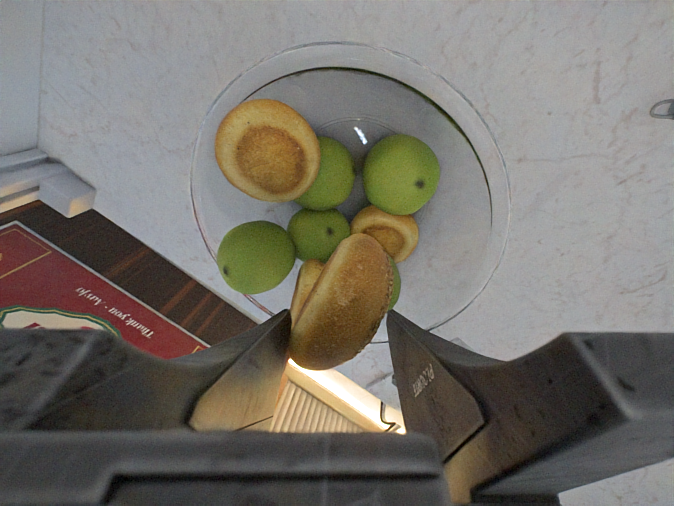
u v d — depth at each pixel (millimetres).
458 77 239
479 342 394
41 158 359
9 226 1166
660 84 216
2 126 311
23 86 303
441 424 77
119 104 310
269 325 111
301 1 232
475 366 61
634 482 499
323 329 111
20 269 1112
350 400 1940
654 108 216
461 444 66
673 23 198
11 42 269
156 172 348
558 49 217
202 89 285
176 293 1460
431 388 84
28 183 336
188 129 310
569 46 215
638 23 202
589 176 259
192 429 57
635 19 201
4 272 1077
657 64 211
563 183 266
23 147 347
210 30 256
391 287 132
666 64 210
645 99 223
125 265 1377
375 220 278
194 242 398
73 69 300
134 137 328
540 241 300
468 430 62
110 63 289
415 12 222
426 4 218
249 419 89
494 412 54
